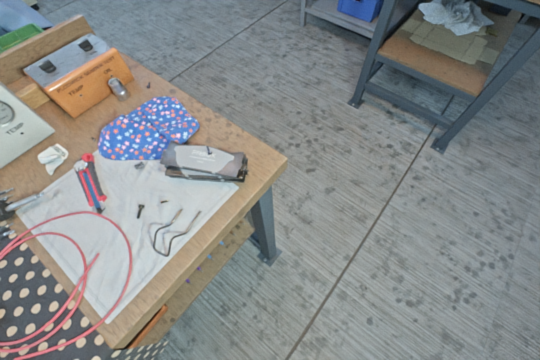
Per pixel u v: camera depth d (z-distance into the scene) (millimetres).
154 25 2307
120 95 586
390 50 1408
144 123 551
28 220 455
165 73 1981
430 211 1406
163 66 2022
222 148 530
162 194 479
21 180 497
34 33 905
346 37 2190
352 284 1228
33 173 504
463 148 1612
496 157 1577
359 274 1250
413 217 1391
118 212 461
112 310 380
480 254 1289
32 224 451
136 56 2089
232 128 555
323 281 1236
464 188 1474
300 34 2214
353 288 1219
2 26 843
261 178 495
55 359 352
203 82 1925
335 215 1401
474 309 1166
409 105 1531
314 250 1310
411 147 1619
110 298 391
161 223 451
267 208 697
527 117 1738
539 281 1220
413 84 1900
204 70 1992
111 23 2335
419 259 1281
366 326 1140
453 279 1232
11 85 632
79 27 686
